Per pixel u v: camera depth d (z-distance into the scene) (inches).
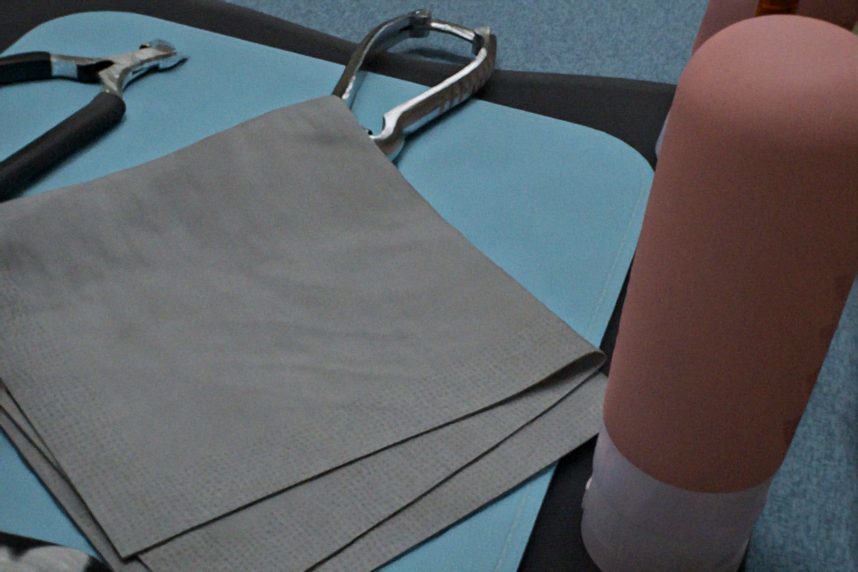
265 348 13.84
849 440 14.26
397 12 20.38
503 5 20.87
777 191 9.51
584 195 16.78
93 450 12.56
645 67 19.80
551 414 13.61
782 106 9.32
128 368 13.43
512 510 12.70
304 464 12.67
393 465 12.82
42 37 18.47
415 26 19.21
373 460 12.85
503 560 12.23
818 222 9.65
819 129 9.29
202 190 15.25
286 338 13.99
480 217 16.22
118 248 14.67
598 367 14.05
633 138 18.18
